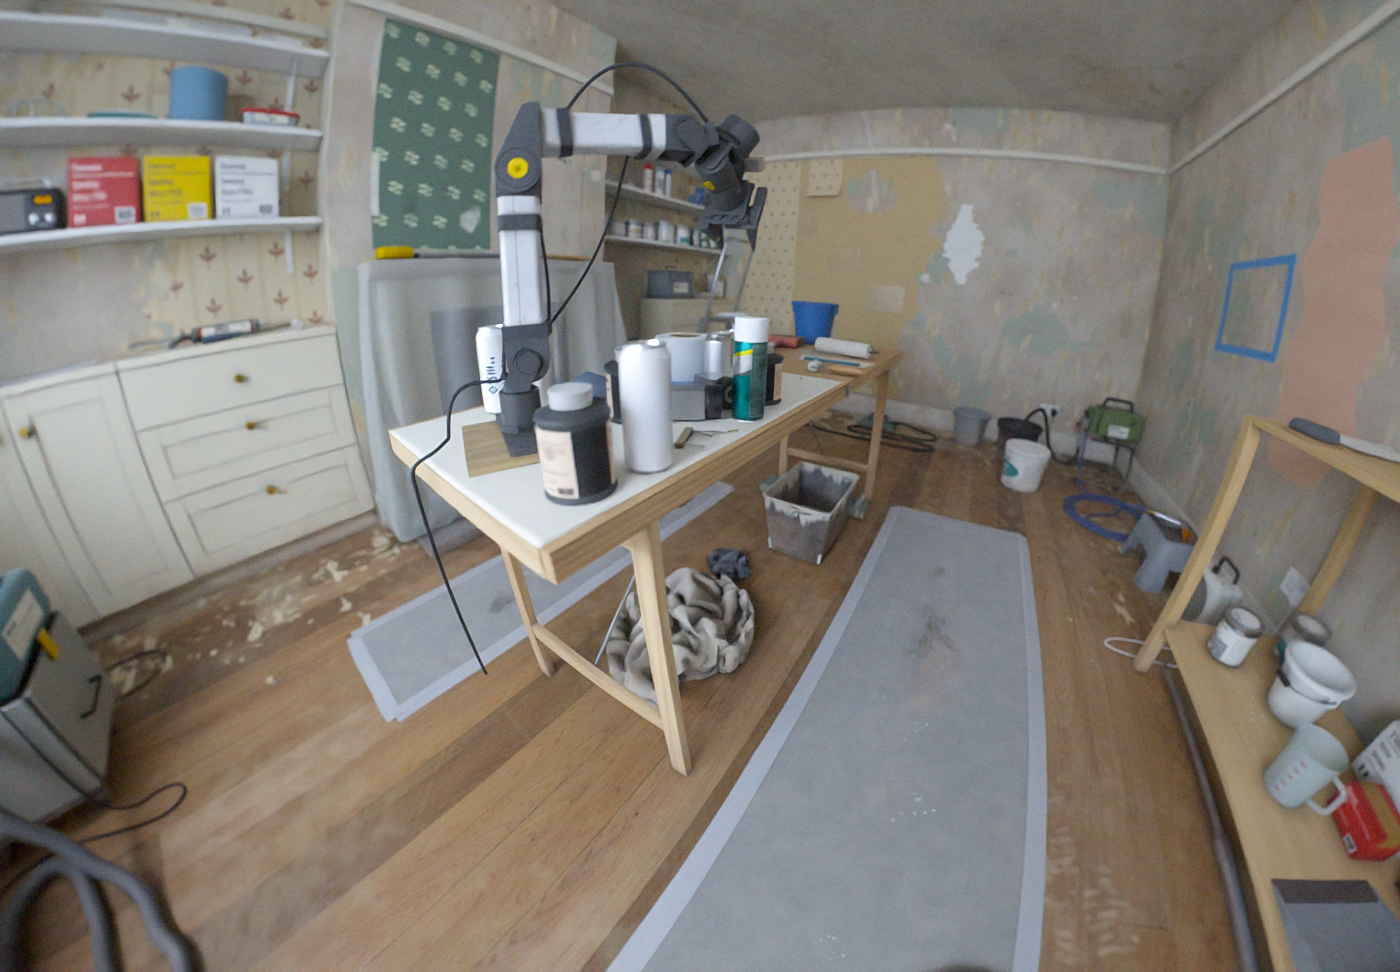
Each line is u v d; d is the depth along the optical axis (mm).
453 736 656
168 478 568
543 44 1450
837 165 2967
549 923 374
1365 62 431
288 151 823
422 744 610
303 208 994
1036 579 1399
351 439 1167
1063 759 711
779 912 453
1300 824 289
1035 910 415
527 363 508
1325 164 702
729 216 676
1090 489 2183
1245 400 1210
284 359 903
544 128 432
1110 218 2232
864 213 2984
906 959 371
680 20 1673
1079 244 2375
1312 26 580
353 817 405
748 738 809
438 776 558
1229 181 1306
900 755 769
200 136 536
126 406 445
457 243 1426
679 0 1501
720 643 987
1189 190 1714
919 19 1560
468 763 609
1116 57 1434
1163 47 1221
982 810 624
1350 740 374
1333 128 631
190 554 622
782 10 1599
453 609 1019
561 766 667
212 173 646
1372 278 578
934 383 3085
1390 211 484
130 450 458
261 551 853
